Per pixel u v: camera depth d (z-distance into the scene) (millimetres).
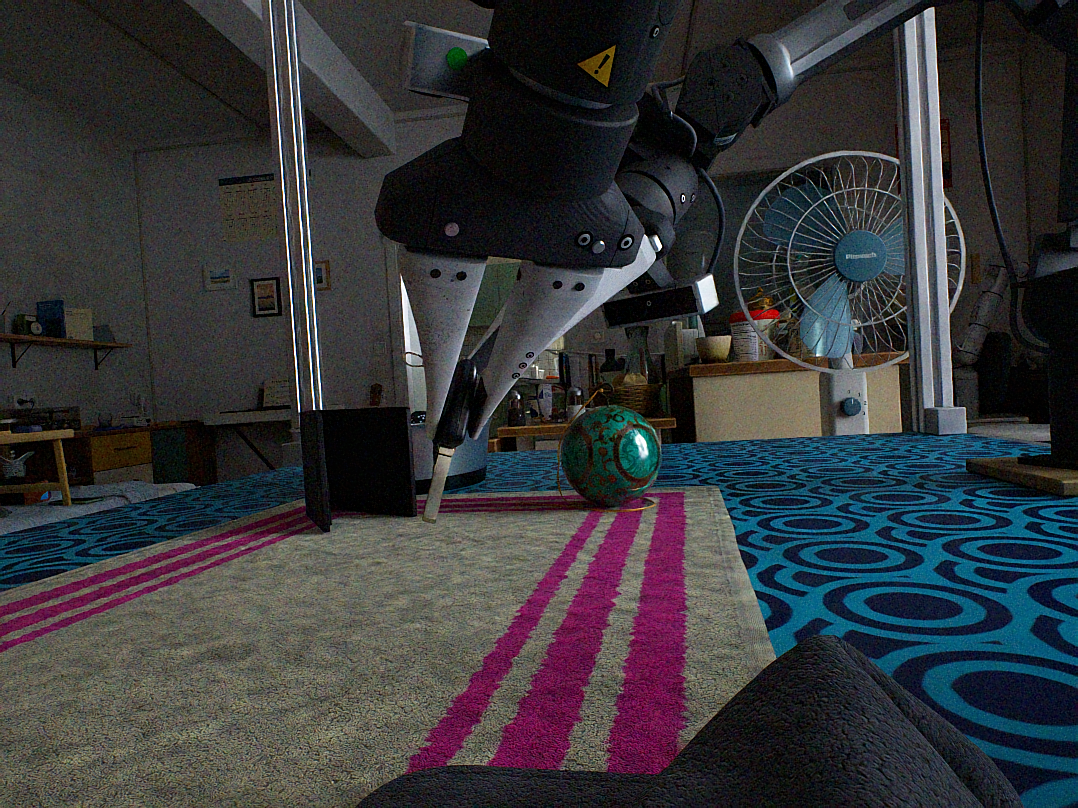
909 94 930
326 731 190
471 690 210
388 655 243
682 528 420
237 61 3573
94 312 4122
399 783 157
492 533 441
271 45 1057
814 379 1424
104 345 3971
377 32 3376
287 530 496
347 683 221
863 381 1187
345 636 265
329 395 4449
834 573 321
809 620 262
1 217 3533
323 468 472
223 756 180
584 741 176
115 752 186
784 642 242
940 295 933
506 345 331
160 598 336
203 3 2590
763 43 502
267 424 4507
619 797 147
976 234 3947
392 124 4289
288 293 1067
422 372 4889
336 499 575
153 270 4570
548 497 572
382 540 441
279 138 1061
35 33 3197
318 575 362
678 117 493
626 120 242
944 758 117
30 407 3592
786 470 670
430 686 215
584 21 209
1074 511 417
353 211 4390
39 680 240
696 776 108
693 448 938
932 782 100
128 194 4472
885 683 124
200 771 173
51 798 165
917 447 789
